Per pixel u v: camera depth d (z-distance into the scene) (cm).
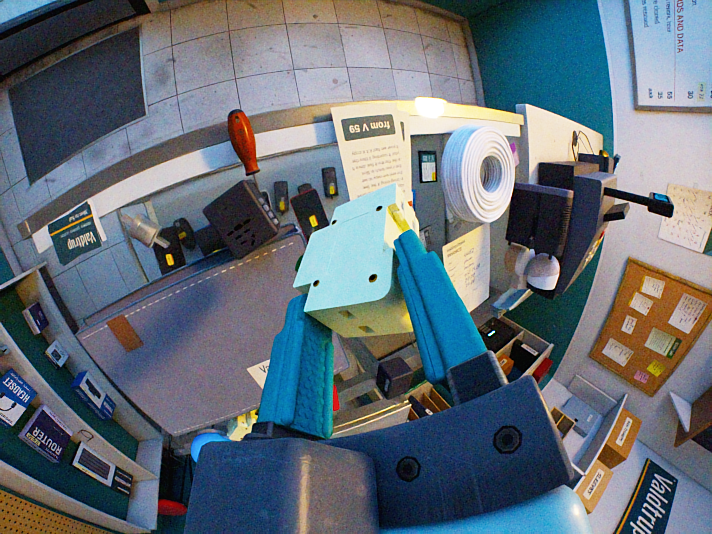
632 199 28.7
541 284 42.7
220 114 87.7
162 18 51.9
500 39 96.2
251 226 21.7
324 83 101.2
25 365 35.6
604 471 52.2
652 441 52.2
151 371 23.2
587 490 49.4
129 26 45.2
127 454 87.6
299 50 89.1
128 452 89.7
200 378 26.7
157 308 21.7
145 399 23.7
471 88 135.6
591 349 110.1
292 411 7.3
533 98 101.6
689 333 41.9
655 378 59.6
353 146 27.8
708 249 32.0
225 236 21.3
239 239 21.8
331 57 96.5
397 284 10.0
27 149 39.1
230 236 21.4
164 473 111.3
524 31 78.5
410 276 8.1
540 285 42.9
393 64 109.8
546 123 44.6
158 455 100.4
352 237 13.0
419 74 117.9
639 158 56.8
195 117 83.0
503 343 171.0
